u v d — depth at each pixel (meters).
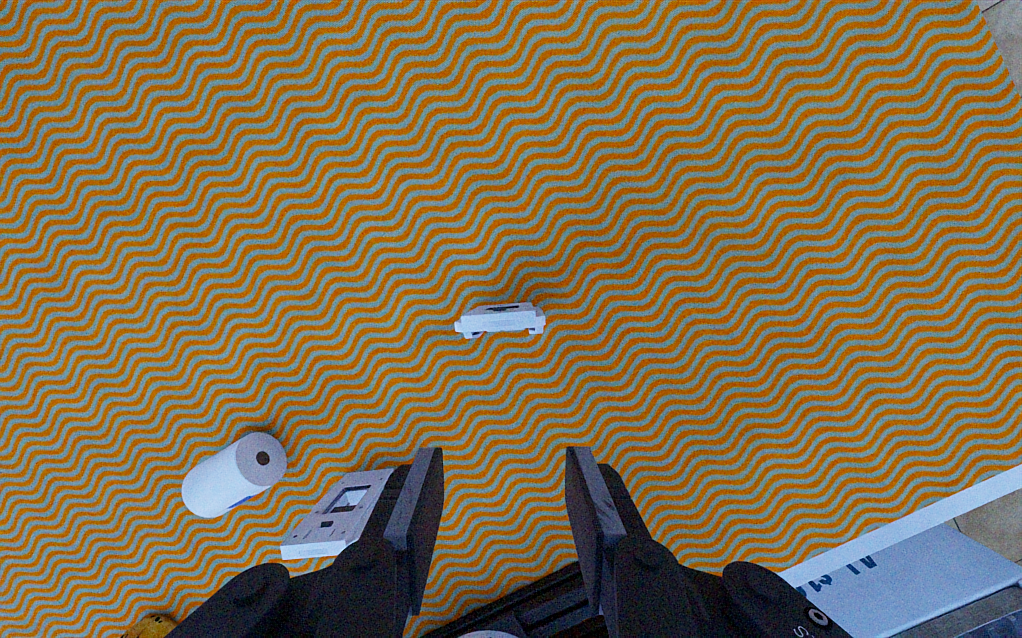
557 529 0.452
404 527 0.079
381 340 0.440
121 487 0.482
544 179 0.409
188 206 0.436
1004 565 0.780
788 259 0.403
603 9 0.386
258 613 0.060
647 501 0.442
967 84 0.374
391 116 0.411
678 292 0.413
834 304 0.405
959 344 0.402
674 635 0.056
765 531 0.437
